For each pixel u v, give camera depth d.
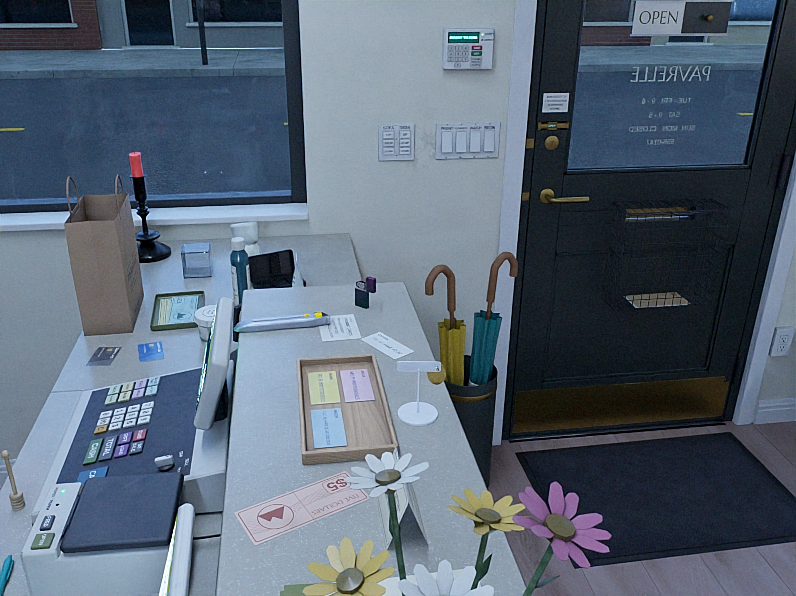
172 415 1.330
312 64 2.207
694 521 2.492
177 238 2.365
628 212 2.454
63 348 2.462
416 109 2.308
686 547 2.381
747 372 2.930
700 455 2.825
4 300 2.365
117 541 0.968
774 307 2.803
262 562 0.832
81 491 1.062
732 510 2.544
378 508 0.916
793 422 3.045
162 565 0.988
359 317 1.402
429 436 1.055
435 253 2.519
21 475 1.281
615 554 2.351
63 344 2.456
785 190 2.641
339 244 2.326
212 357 1.161
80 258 1.676
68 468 1.232
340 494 0.938
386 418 1.069
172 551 0.840
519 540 2.413
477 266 2.563
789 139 2.561
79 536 0.972
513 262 2.400
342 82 2.241
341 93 2.254
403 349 1.286
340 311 1.425
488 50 2.240
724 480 2.690
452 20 2.214
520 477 2.706
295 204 2.455
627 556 2.348
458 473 0.980
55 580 0.976
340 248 2.295
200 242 2.332
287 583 0.805
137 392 1.415
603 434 2.955
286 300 1.468
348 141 2.318
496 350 2.699
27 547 0.963
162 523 0.997
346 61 2.218
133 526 0.991
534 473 2.718
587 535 0.385
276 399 1.139
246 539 0.865
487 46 2.235
